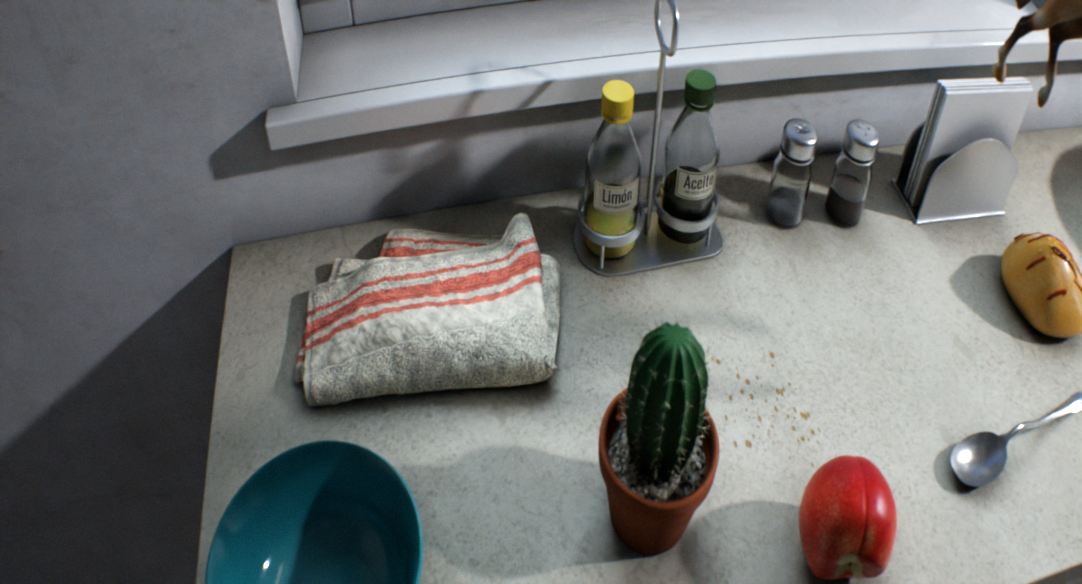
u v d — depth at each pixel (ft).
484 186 2.575
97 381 2.716
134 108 2.118
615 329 2.277
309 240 2.500
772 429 2.069
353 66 2.341
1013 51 2.543
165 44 2.028
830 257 2.457
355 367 2.094
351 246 2.482
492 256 2.321
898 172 2.651
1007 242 2.515
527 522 1.912
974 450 1.999
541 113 2.447
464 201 2.595
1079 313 2.174
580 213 2.398
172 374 2.779
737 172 2.702
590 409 2.111
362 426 2.076
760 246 2.484
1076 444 2.019
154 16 1.971
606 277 2.399
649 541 1.791
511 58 2.355
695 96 2.180
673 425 1.591
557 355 2.220
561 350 2.231
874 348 2.234
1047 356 2.212
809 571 1.824
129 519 3.240
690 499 1.658
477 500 1.948
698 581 1.816
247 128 2.251
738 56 2.376
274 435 2.056
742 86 2.533
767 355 2.219
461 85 2.269
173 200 2.337
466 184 2.554
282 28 2.090
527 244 2.294
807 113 2.655
